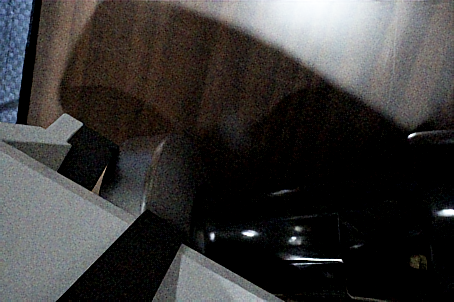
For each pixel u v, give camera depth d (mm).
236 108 162
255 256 126
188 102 166
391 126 151
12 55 174
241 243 128
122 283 63
